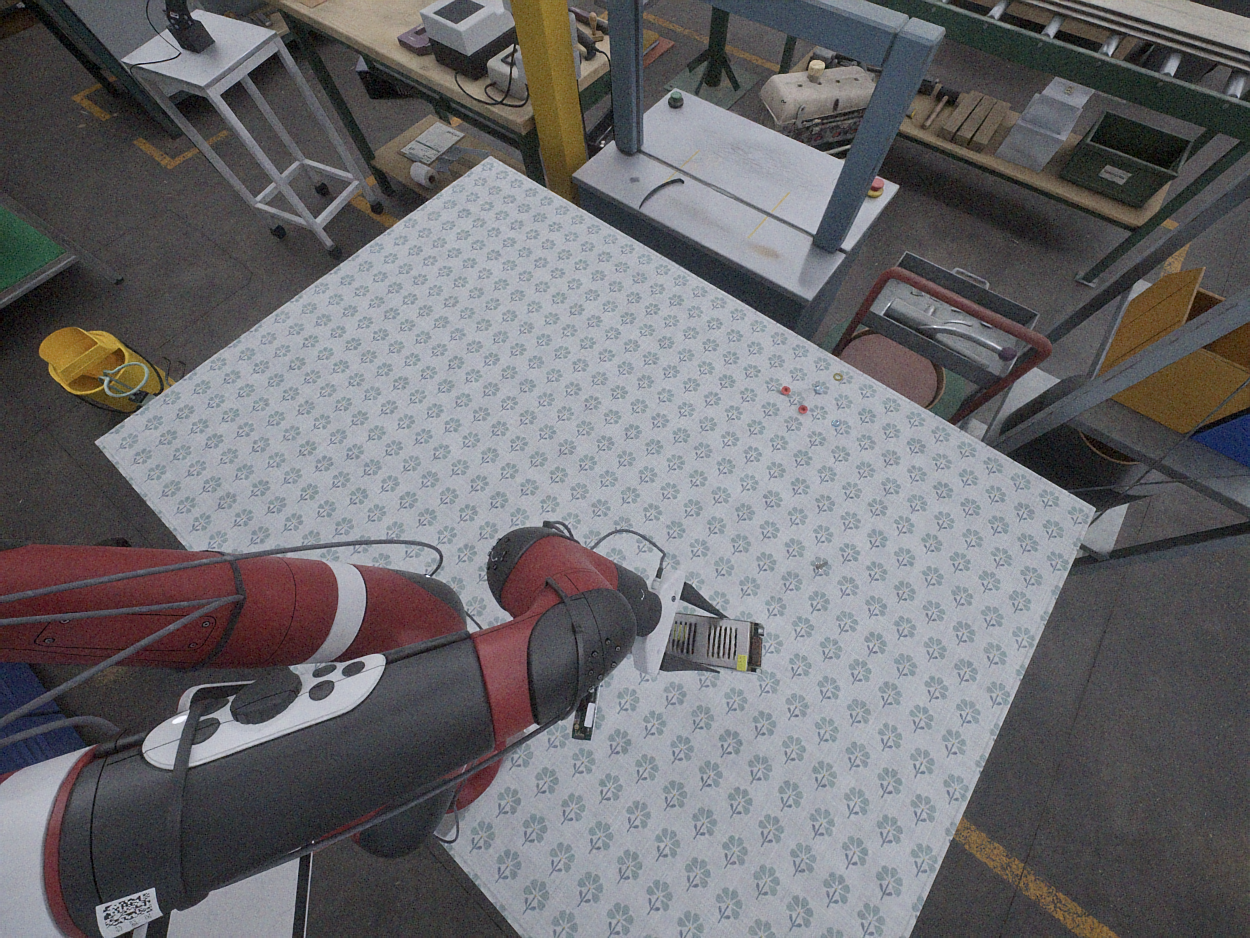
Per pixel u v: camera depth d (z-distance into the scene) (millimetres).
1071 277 2370
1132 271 1223
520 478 1019
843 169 1175
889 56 953
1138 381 947
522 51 1306
